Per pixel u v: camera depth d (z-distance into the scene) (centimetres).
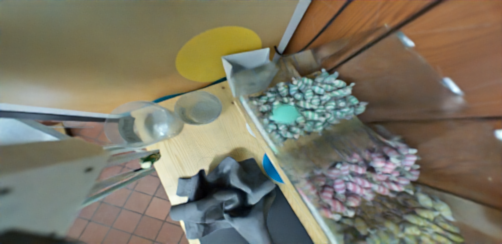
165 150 39.8
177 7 18.0
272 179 38.6
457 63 16.6
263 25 27.4
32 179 9.9
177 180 38.1
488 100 16.1
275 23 28.1
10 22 13.7
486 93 15.9
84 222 111.3
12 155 10.3
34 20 14.2
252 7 22.2
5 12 12.9
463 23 14.8
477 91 16.4
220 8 20.3
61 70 21.1
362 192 22.2
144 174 77.9
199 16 20.4
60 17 14.7
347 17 24.3
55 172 10.9
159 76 31.9
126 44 20.7
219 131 41.3
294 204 37.3
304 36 35.5
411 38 18.8
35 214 11.0
